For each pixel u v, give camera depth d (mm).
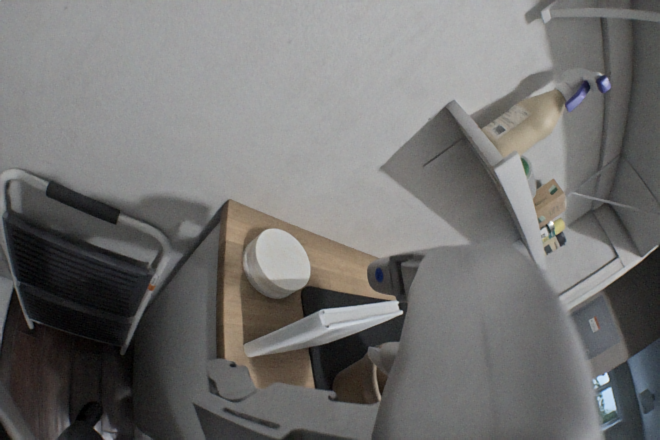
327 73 301
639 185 467
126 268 440
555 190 506
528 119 297
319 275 495
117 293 476
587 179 618
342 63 294
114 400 638
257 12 228
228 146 357
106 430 538
